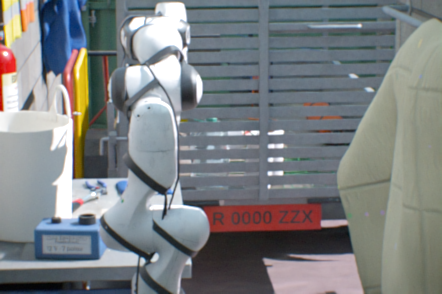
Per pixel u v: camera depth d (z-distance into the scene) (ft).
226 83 17.595
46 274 10.380
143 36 9.397
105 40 30.726
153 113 8.946
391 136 7.761
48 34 24.210
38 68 23.406
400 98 7.375
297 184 18.610
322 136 17.842
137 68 9.249
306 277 19.615
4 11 14.626
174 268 9.171
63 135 11.081
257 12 17.425
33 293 10.609
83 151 21.287
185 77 9.172
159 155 8.979
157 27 9.499
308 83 17.675
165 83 9.151
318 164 17.921
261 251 21.064
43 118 11.821
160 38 9.331
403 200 6.961
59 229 10.534
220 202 18.012
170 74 9.183
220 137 17.744
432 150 6.810
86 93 22.549
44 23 23.969
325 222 22.896
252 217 18.091
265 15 17.348
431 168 6.832
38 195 11.005
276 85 17.649
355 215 8.022
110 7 30.502
